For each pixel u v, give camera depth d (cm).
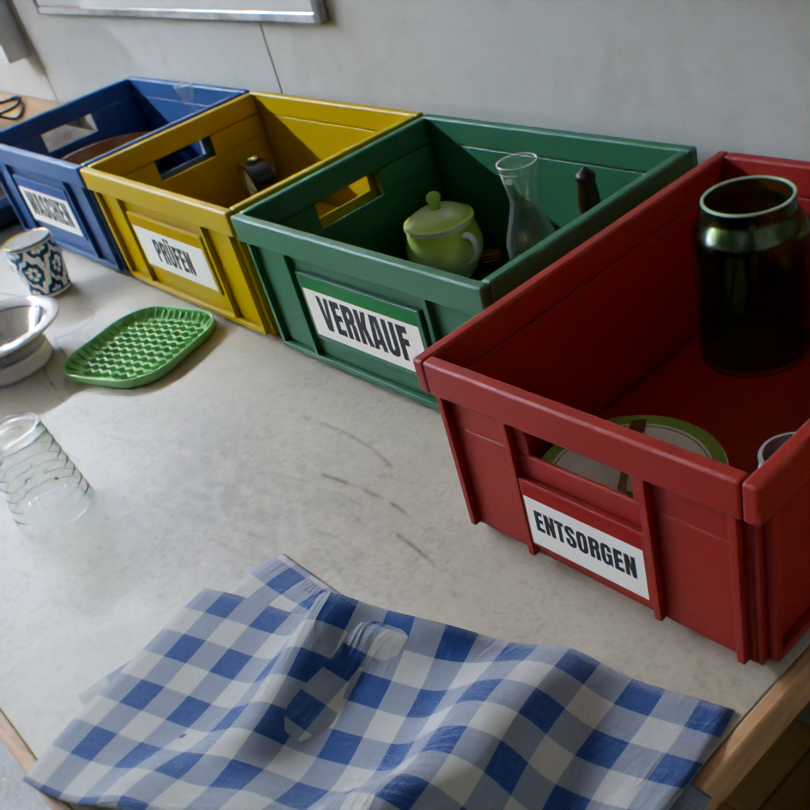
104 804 65.4
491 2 108.8
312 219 112.9
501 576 78.1
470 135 115.1
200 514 93.8
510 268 82.3
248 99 146.5
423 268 85.8
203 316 127.6
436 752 60.9
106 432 110.3
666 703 64.8
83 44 193.4
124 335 128.5
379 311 94.8
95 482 102.5
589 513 68.4
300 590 81.4
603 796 60.0
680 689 65.7
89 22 185.9
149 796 64.3
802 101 88.1
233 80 158.9
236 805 62.3
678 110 98.5
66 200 145.9
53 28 199.6
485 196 119.4
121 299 139.6
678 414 87.6
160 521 94.3
